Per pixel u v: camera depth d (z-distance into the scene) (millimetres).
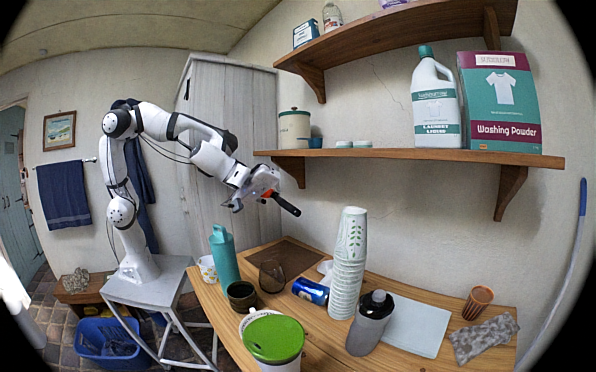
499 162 161
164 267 630
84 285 506
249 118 813
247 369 214
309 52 503
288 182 899
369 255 581
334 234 705
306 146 634
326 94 662
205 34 1025
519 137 153
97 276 679
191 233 996
